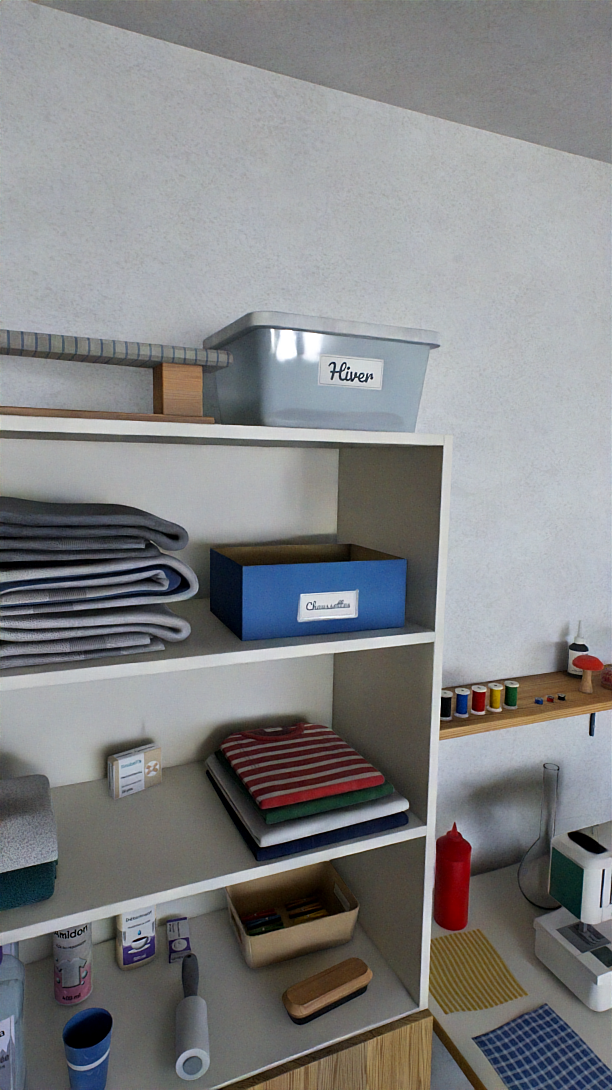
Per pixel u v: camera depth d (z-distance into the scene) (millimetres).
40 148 1087
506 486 1572
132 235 1161
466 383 1487
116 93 1122
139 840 1039
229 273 1238
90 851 1009
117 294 1163
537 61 1182
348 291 1341
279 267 1276
